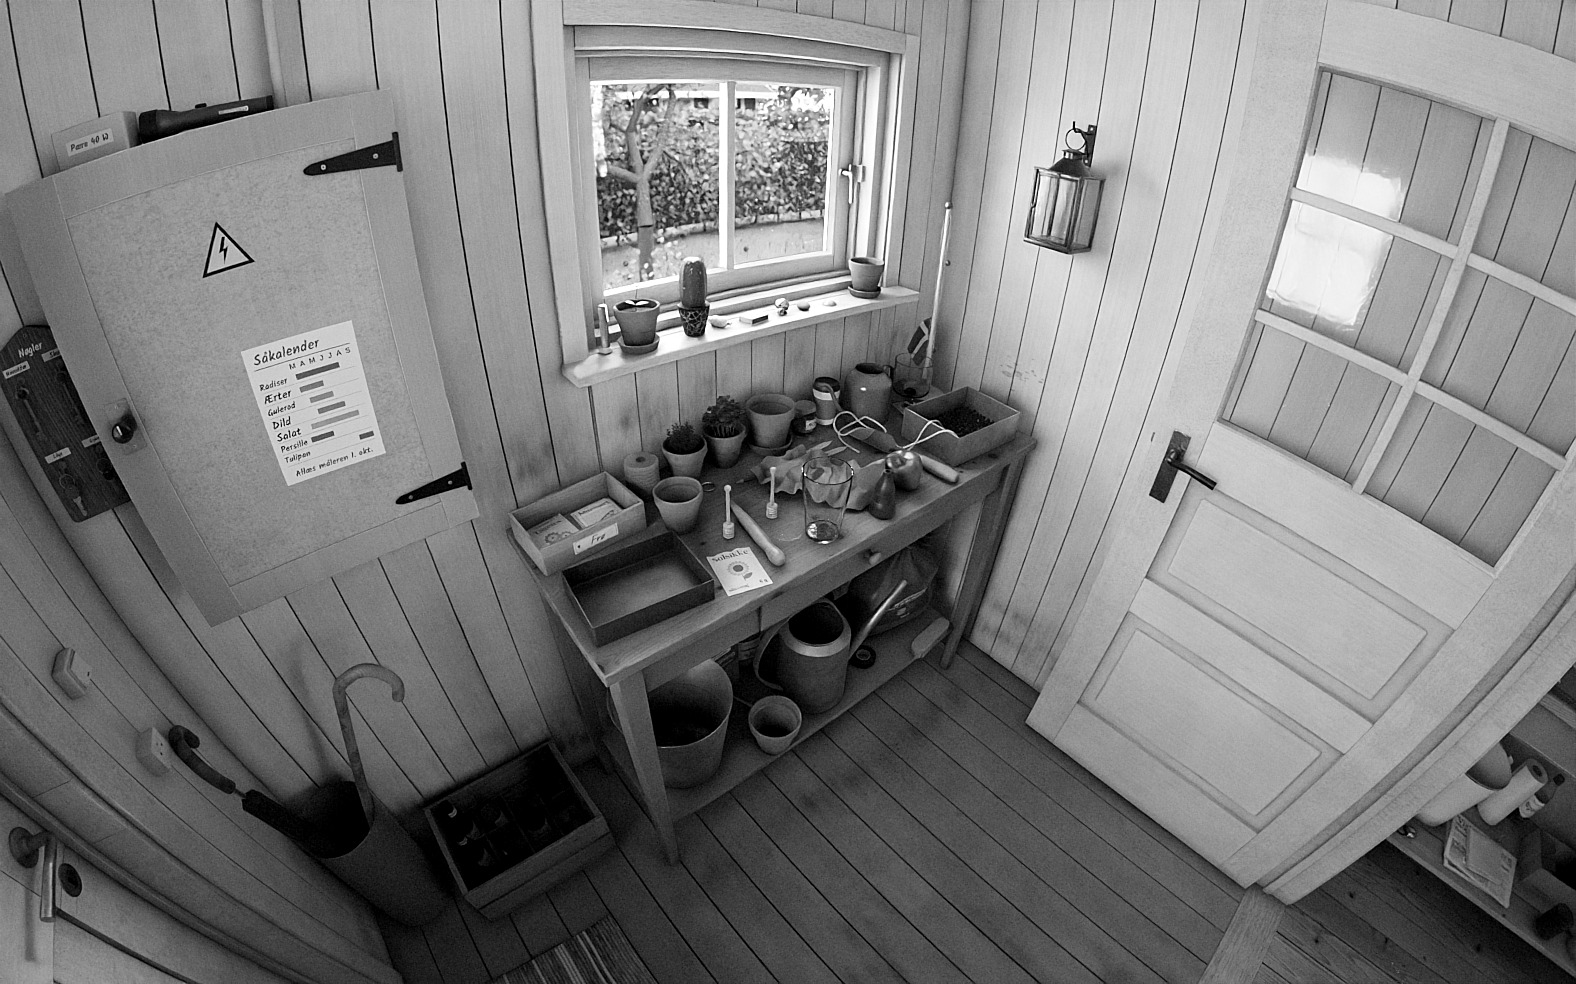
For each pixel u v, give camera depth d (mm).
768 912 1316
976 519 1864
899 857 1440
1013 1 1121
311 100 598
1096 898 1302
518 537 1072
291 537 726
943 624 1822
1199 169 994
